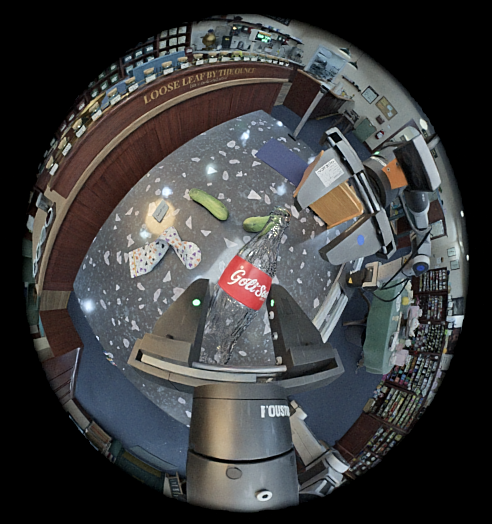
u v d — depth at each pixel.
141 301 0.395
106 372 0.780
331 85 0.894
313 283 0.535
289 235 0.534
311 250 0.549
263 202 0.527
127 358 0.346
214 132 0.526
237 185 0.513
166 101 0.340
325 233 0.578
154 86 0.215
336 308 0.537
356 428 1.206
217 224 0.480
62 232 0.244
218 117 0.721
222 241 0.478
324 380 0.068
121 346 0.347
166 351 0.067
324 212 0.521
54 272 0.234
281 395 0.054
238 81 0.466
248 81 0.499
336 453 0.065
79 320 0.763
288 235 0.533
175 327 0.089
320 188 0.112
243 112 0.832
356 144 2.338
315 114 1.770
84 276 0.329
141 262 0.401
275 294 0.133
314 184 0.113
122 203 0.406
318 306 0.530
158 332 0.082
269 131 0.596
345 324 1.405
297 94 1.431
